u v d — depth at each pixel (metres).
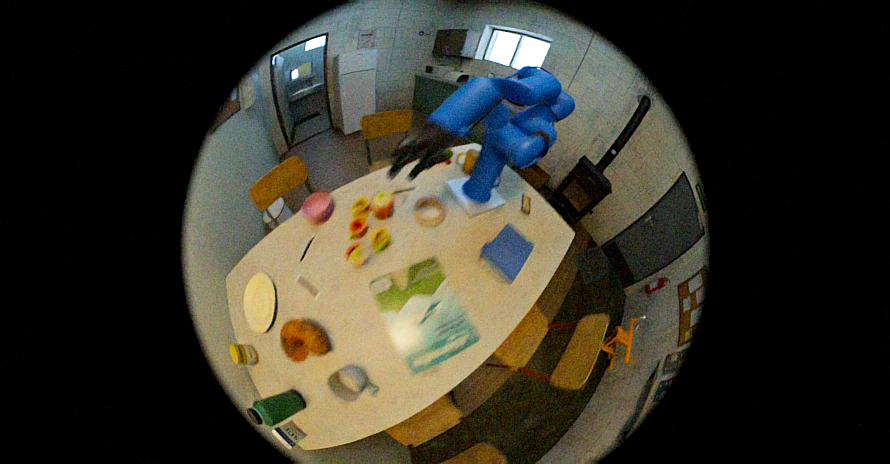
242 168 0.480
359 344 0.350
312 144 1.773
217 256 0.205
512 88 0.269
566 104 0.299
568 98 0.280
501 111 0.260
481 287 0.491
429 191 0.629
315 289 0.383
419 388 0.325
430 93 2.131
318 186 1.418
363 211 0.504
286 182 0.539
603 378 0.908
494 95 0.212
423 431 0.411
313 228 0.464
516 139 0.359
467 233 0.571
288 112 1.365
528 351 0.676
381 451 0.356
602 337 0.371
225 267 0.258
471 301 0.466
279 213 0.831
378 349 0.356
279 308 0.317
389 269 0.463
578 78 0.773
